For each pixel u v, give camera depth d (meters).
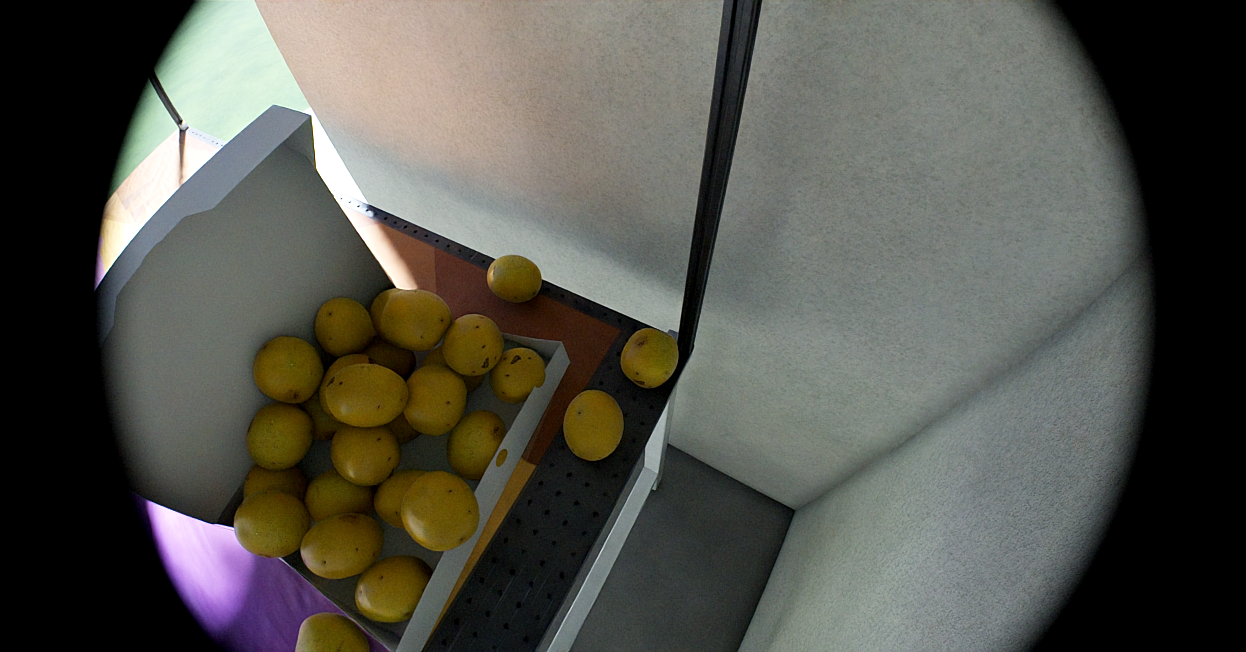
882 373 0.638
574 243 0.797
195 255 0.386
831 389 0.734
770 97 0.423
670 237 0.654
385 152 0.900
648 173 0.581
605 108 0.536
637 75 0.479
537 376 0.560
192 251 0.382
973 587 0.382
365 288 0.614
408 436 0.548
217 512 0.468
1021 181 0.353
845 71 0.369
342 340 0.518
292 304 0.509
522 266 0.656
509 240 0.913
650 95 0.490
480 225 0.929
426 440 0.584
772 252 0.575
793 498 1.203
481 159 0.747
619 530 1.055
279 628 0.456
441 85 0.652
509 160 0.710
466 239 1.015
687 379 0.979
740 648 1.072
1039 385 0.429
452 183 0.857
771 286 0.623
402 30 0.600
